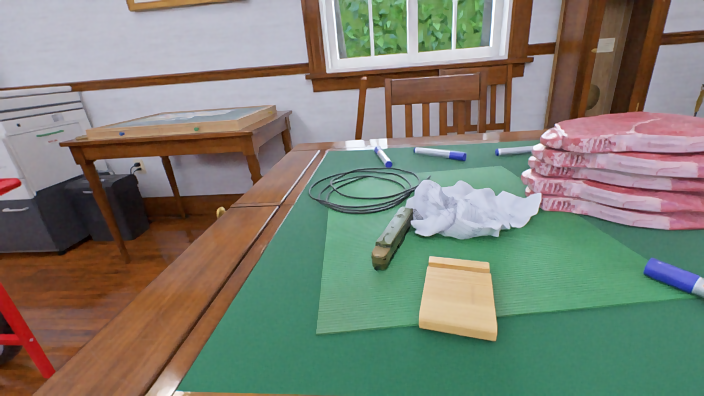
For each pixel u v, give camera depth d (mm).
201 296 352
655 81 1846
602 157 403
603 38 1746
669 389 221
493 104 1863
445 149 831
